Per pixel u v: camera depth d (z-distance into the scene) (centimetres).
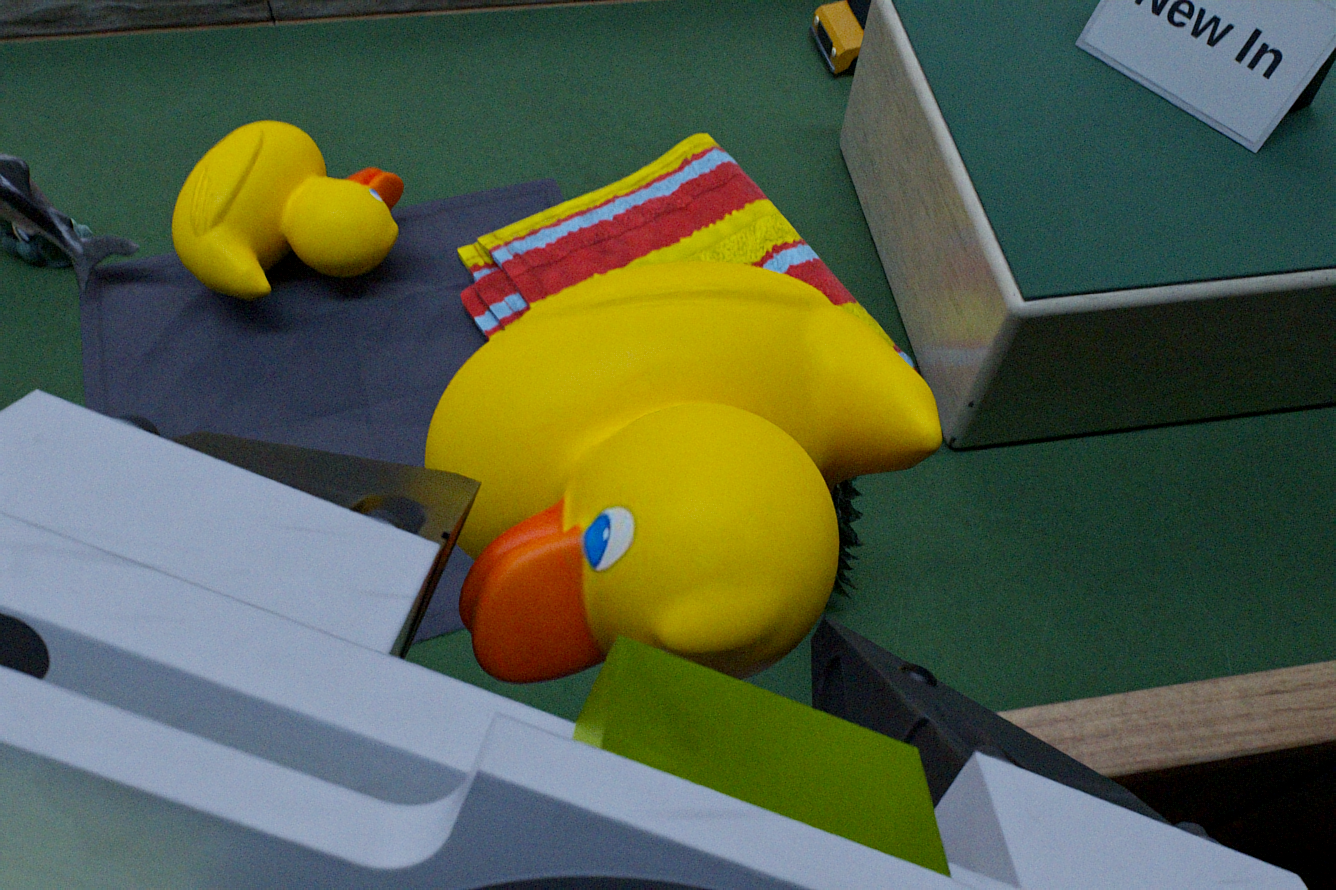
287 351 48.7
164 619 8.3
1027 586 44.0
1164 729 41.0
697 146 54.6
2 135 55.5
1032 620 43.2
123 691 8.1
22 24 58.9
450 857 7.2
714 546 14.8
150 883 7.4
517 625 15.5
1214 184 42.7
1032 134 43.9
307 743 8.2
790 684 41.3
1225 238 41.1
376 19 61.9
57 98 57.2
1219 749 40.7
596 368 18.4
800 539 15.3
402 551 10.6
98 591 8.3
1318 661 42.8
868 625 42.8
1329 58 42.8
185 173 54.6
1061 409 45.7
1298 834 76.1
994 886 9.7
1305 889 12.0
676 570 14.8
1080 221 41.3
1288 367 45.9
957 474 46.8
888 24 48.4
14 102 56.9
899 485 46.4
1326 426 49.1
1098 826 11.4
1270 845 78.8
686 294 19.1
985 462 47.2
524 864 7.2
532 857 7.2
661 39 62.0
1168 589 44.2
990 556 44.7
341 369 48.3
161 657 8.0
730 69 60.8
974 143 43.4
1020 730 15.1
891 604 43.3
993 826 10.8
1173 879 11.1
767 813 7.7
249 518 10.1
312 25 61.3
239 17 60.7
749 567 14.8
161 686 8.0
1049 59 46.5
